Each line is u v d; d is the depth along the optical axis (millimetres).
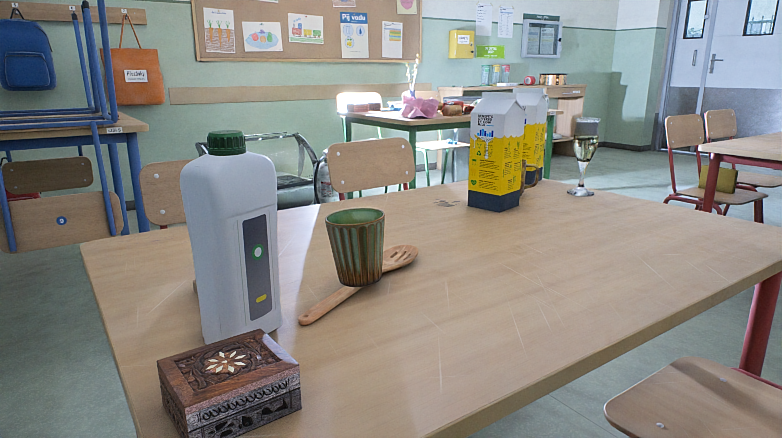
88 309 2134
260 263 599
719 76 5673
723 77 5642
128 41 3412
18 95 3153
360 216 781
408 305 711
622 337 625
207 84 3749
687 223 1086
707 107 5823
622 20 6130
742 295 2249
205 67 3716
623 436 1387
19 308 2145
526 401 534
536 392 541
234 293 577
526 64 5506
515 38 5334
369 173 1672
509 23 5238
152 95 3426
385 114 2938
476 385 530
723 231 1032
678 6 5890
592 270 833
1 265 2620
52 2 3143
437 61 4847
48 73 3064
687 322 2011
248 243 579
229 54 3779
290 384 479
